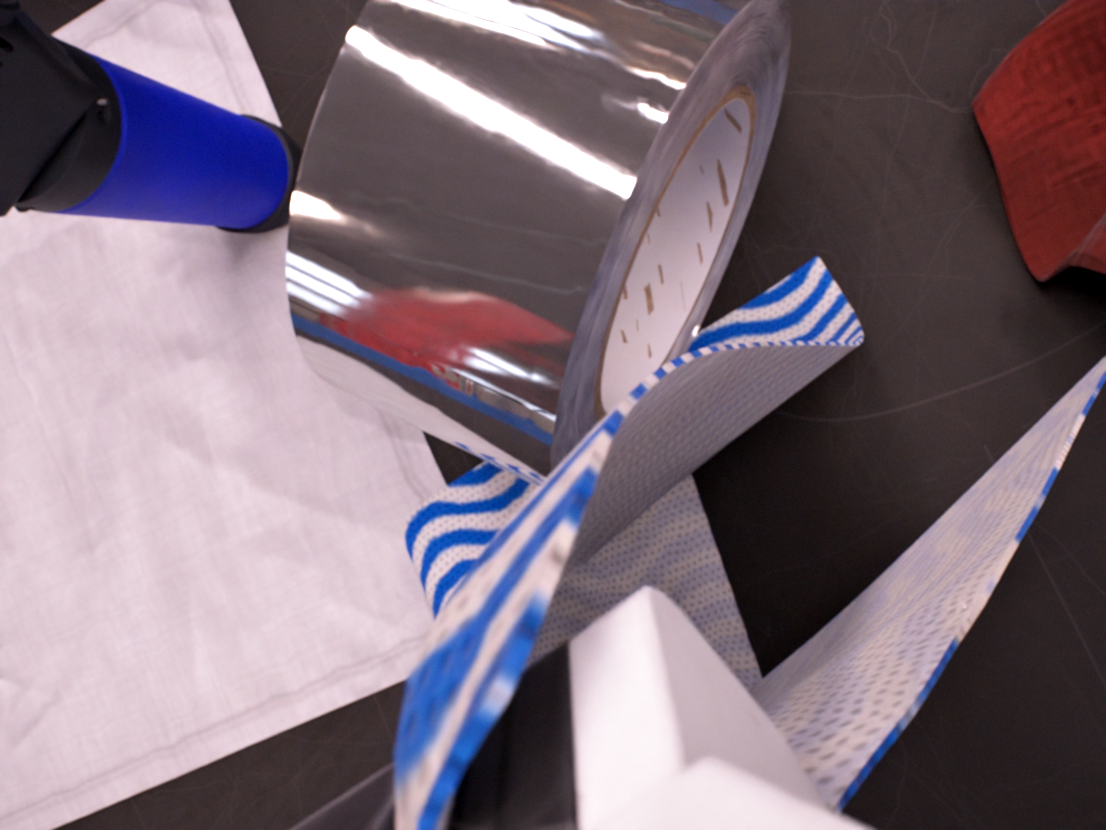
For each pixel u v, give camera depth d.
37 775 0.372
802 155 0.300
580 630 0.318
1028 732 0.286
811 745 0.086
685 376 0.117
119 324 0.362
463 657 0.051
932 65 0.291
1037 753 0.285
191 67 0.353
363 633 0.338
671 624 0.055
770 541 0.304
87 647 0.365
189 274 0.354
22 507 0.373
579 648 0.054
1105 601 0.280
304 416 0.343
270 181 0.324
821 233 0.299
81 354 0.366
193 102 0.295
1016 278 0.285
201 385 0.353
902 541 0.294
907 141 0.293
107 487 0.363
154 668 0.359
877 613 0.142
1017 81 0.275
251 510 0.347
